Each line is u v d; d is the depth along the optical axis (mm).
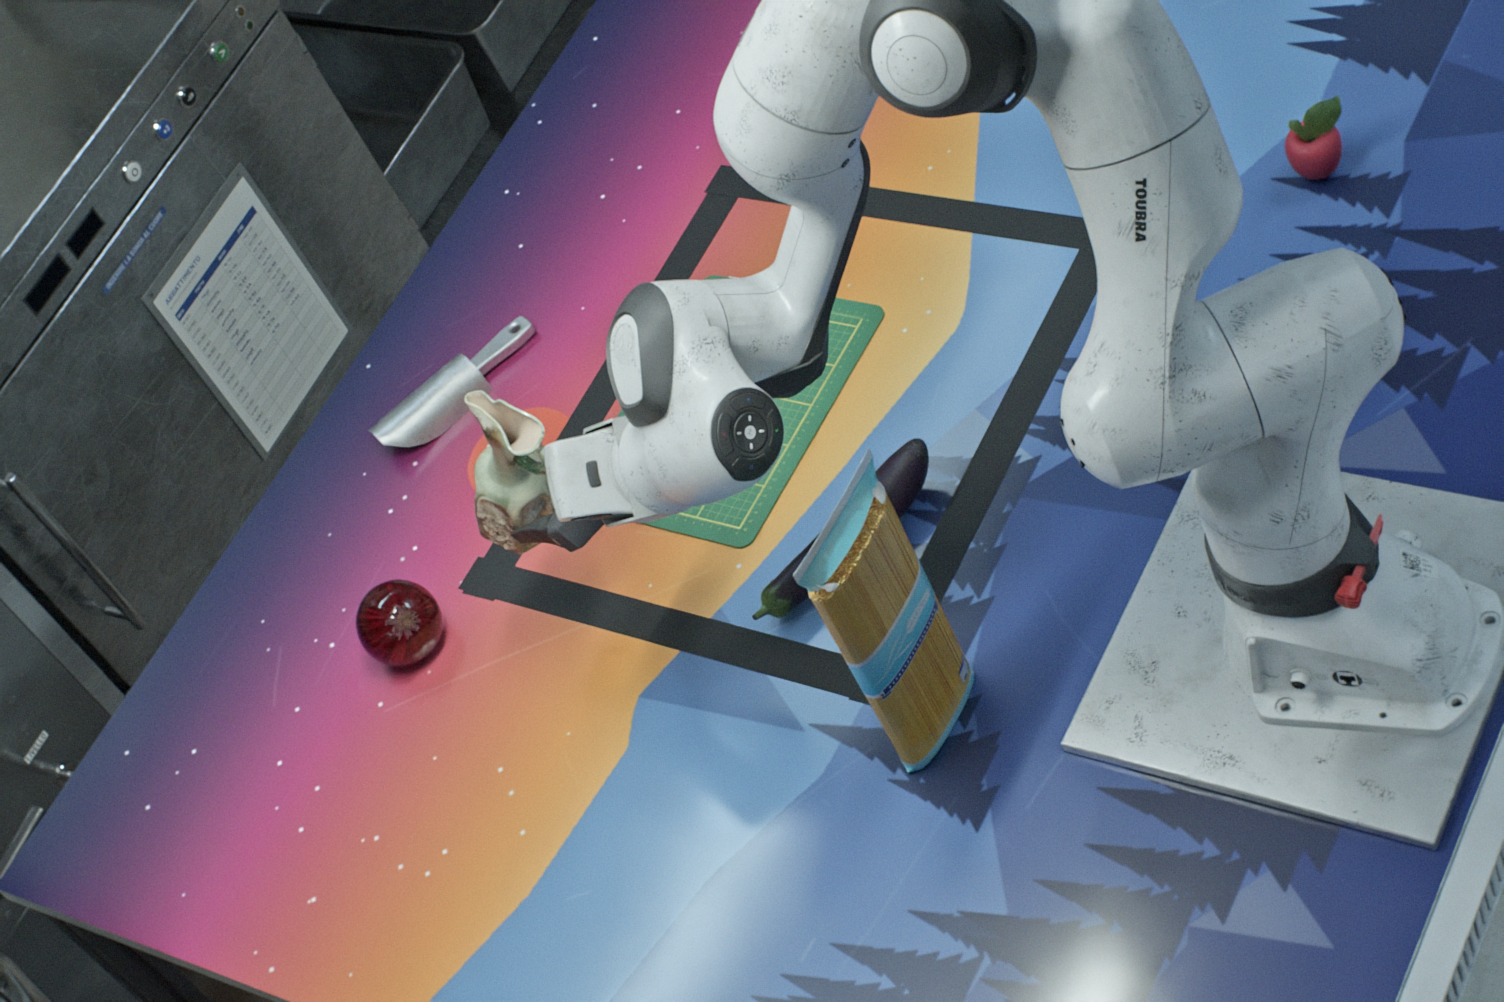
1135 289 1821
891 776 2201
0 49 3232
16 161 3075
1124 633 2195
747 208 2694
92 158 3060
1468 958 1963
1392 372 2282
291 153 3341
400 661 2427
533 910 2242
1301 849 2030
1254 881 2026
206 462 3305
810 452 2457
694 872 2209
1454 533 2145
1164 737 2119
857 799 2198
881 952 2100
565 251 2750
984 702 2215
